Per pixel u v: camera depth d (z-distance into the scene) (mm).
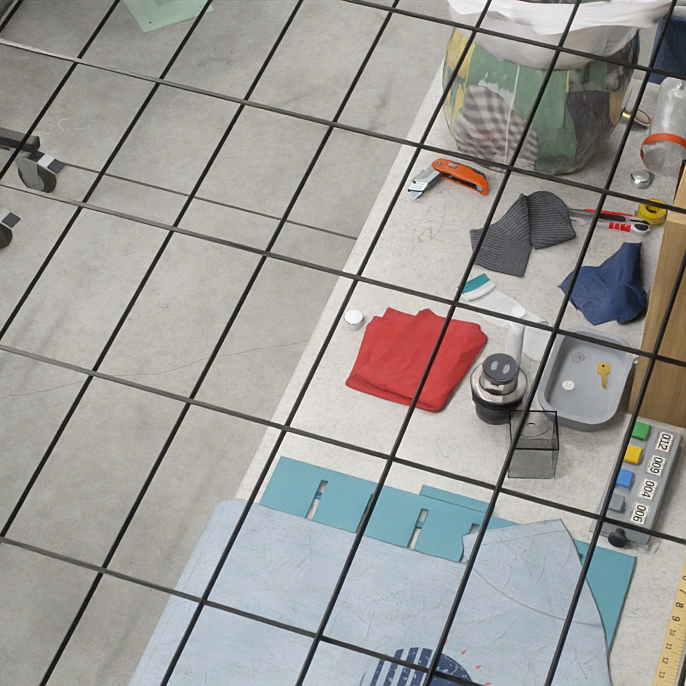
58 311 4206
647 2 3073
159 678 2726
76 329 4171
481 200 3402
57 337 4155
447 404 3089
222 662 2747
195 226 4384
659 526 2932
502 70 3250
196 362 4112
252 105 1025
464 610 2810
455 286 3262
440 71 3632
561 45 1065
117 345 4142
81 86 4701
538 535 2900
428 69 4756
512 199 3404
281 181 4485
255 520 2914
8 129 4360
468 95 3315
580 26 2988
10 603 3700
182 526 3825
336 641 805
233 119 1023
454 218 3371
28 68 4744
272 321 4192
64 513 3843
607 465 3010
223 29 4851
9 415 4010
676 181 3439
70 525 3824
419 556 2874
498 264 3289
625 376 3080
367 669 2741
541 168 3385
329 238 4363
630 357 3107
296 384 3114
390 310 3212
